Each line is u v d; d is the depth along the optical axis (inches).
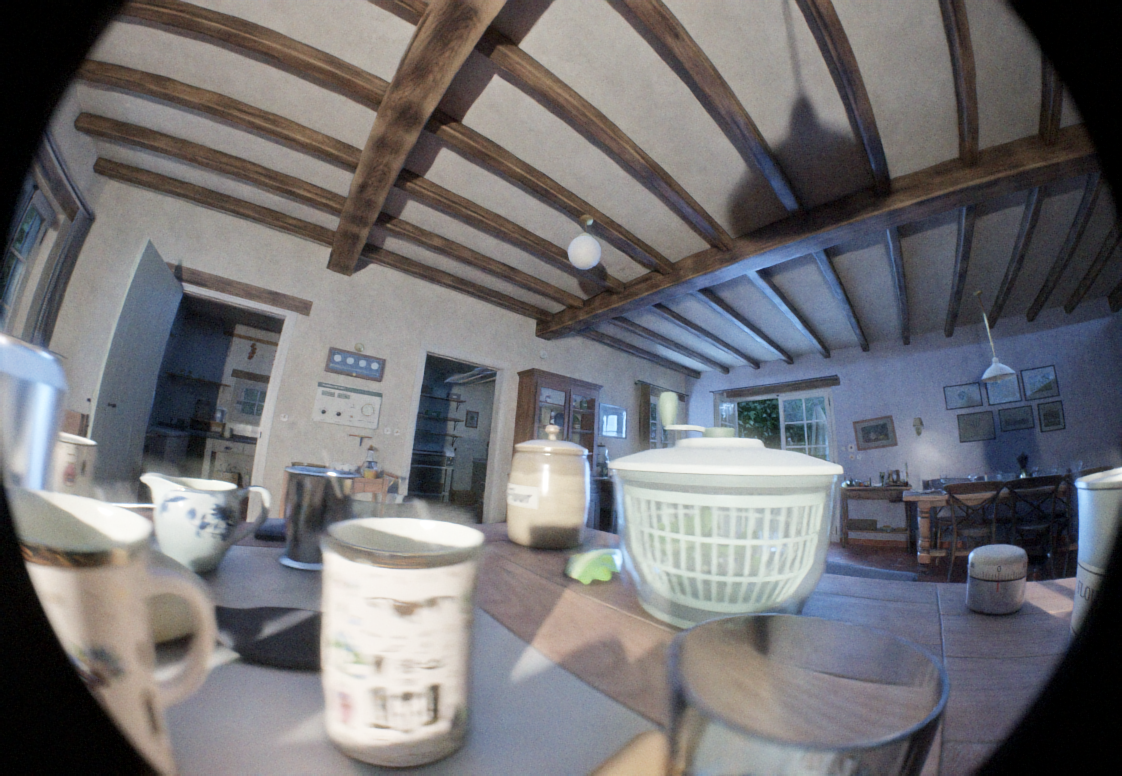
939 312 126.40
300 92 56.95
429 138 72.33
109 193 65.21
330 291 115.05
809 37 43.13
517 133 71.18
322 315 112.32
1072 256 60.83
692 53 47.32
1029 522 70.75
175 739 2.77
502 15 46.46
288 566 12.74
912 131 53.90
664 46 50.26
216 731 3.53
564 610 12.66
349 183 85.48
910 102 47.95
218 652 5.88
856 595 12.61
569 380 166.11
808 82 51.33
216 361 185.48
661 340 184.32
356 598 5.03
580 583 15.89
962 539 116.77
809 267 111.08
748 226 95.20
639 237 105.72
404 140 63.13
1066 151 32.85
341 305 117.08
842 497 156.52
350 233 94.18
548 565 18.53
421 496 263.05
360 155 73.66
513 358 163.37
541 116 66.72
